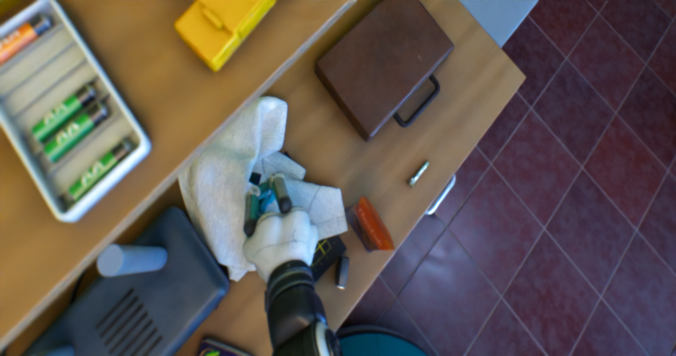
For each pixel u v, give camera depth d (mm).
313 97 896
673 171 1775
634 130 1811
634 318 1567
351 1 479
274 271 601
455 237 1573
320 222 814
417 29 924
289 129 868
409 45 909
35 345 650
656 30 1991
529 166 1696
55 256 359
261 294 767
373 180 859
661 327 1570
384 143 886
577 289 1572
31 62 402
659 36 1982
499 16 1236
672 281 1629
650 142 1803
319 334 532
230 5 423
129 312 678
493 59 982
